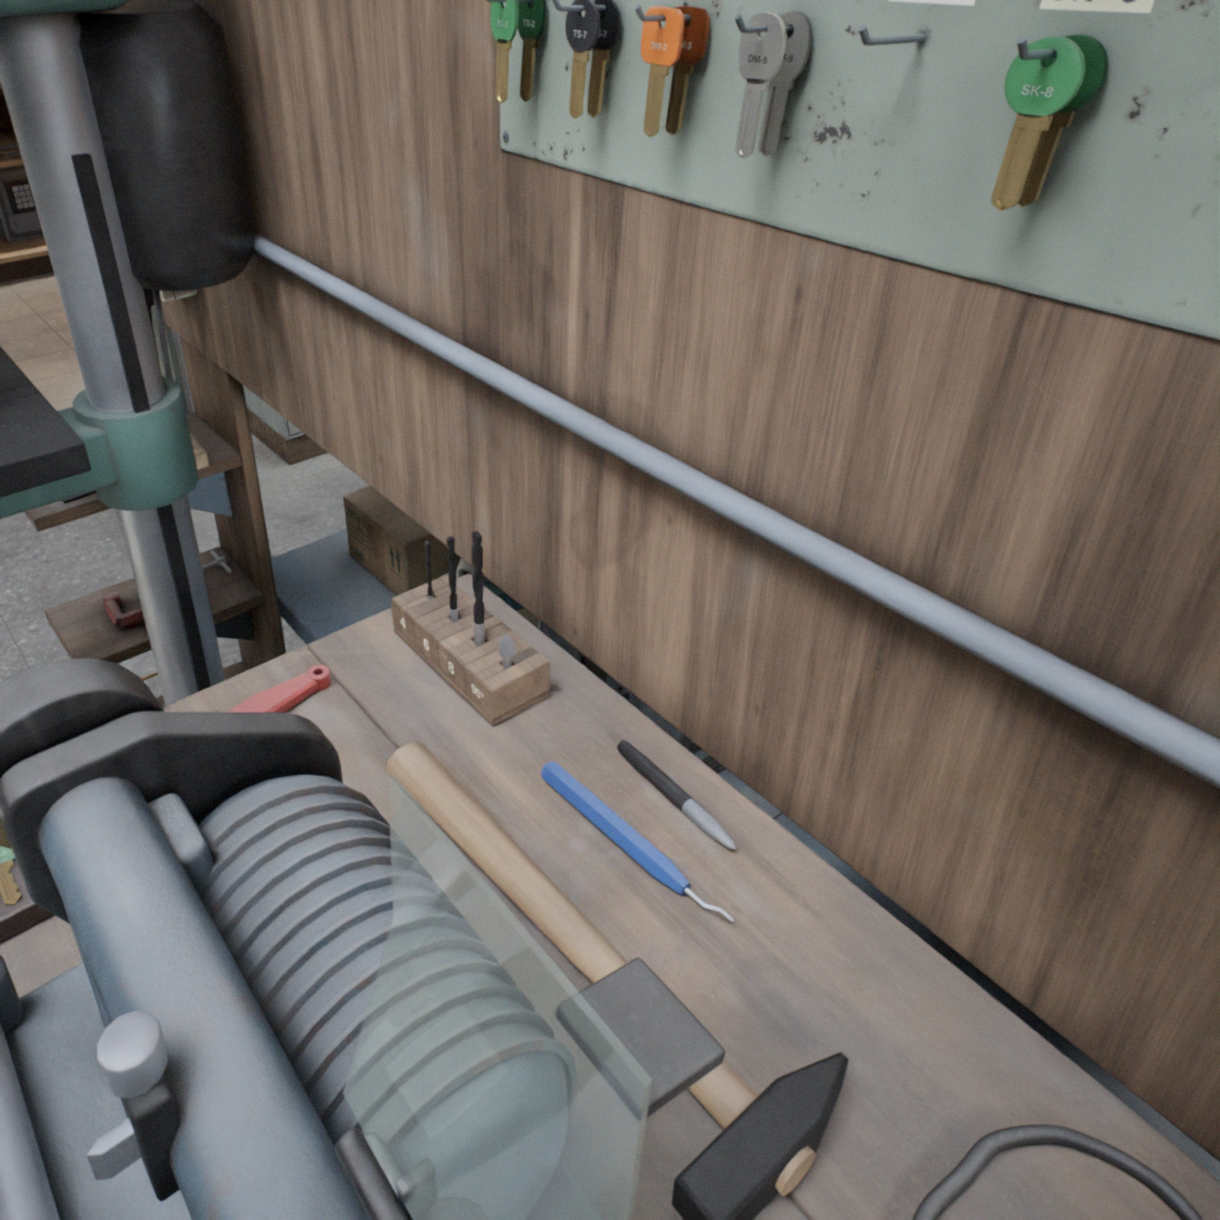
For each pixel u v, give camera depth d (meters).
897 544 0.483
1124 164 0.358
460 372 0.757
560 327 0.639
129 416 0.950
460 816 0.603
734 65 0.471
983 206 0.399
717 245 0.513
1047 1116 0.483
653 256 0.552
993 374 0.418
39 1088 0.462
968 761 0.493
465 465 0.797
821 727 0.566
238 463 1.292
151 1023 0.310
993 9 0.376
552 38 0.562
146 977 0.350
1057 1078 0.497
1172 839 0.426
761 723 0.606
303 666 0.754
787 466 0.522
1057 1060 0.504
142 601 1.091
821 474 0.506
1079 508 0.409
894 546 0.485
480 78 0.626
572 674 0.737
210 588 1.419
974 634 0.447
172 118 0.843
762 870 0.593
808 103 0.446
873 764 0.544
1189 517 0.379
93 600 1.405
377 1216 0.258
